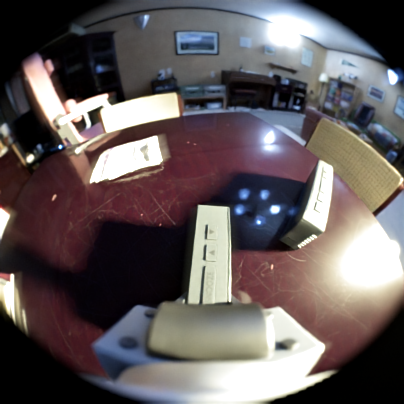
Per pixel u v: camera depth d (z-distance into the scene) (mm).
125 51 1300
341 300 99
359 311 74
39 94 288
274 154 313
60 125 475
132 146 331
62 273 131
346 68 1296
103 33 763
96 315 102
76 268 141
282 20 843
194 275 97
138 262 158
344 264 133
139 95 2102
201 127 421
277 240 174
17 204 222
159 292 134
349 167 358
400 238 523
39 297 89
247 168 276
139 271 150
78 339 67
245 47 1629
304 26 774
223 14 956
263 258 159
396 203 816
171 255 166
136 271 150
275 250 165
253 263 156
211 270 98
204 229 123
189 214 207
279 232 182
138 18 755
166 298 130
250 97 2473
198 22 1100
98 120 1936
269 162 290
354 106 1768
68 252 156
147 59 1568
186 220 200
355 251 142
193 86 1974
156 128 435
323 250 155
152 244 176
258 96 2469
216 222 128
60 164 341
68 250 158
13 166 791
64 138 582
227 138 364
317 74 2078
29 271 113
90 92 1446
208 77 2128
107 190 245
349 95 1682
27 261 124
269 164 286
